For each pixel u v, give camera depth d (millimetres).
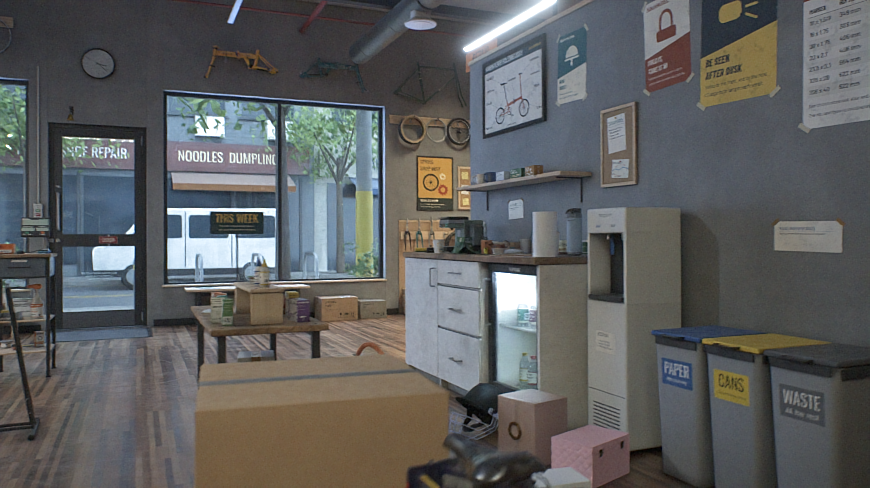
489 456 1305
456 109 9525
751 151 2971
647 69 3573
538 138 4548
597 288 3427
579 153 4127
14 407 4129
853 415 2212
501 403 3149
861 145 2519
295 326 3006
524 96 4695
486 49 6977
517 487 1421
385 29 7235
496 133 5043
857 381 2215
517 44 4796
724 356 2583
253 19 8444
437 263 4593
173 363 5578
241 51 8386
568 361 3524
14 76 7441
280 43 8573
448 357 4430
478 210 5352
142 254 8043
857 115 2532
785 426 2357
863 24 2510
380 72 9090
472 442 1418
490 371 4015
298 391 1746
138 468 3014
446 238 9376
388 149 9128
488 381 4055
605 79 3896
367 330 7540
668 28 3431
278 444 1605
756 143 2947
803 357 2278
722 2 3114
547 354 3474
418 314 4901
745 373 2503
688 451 2785
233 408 1576
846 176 2573
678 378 2820
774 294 2866
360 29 8984
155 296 7988
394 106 9165
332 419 1643
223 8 8305
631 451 3187
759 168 2933
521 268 3688
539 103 4520
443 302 4500
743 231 3011
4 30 7407
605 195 3899
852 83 2549
